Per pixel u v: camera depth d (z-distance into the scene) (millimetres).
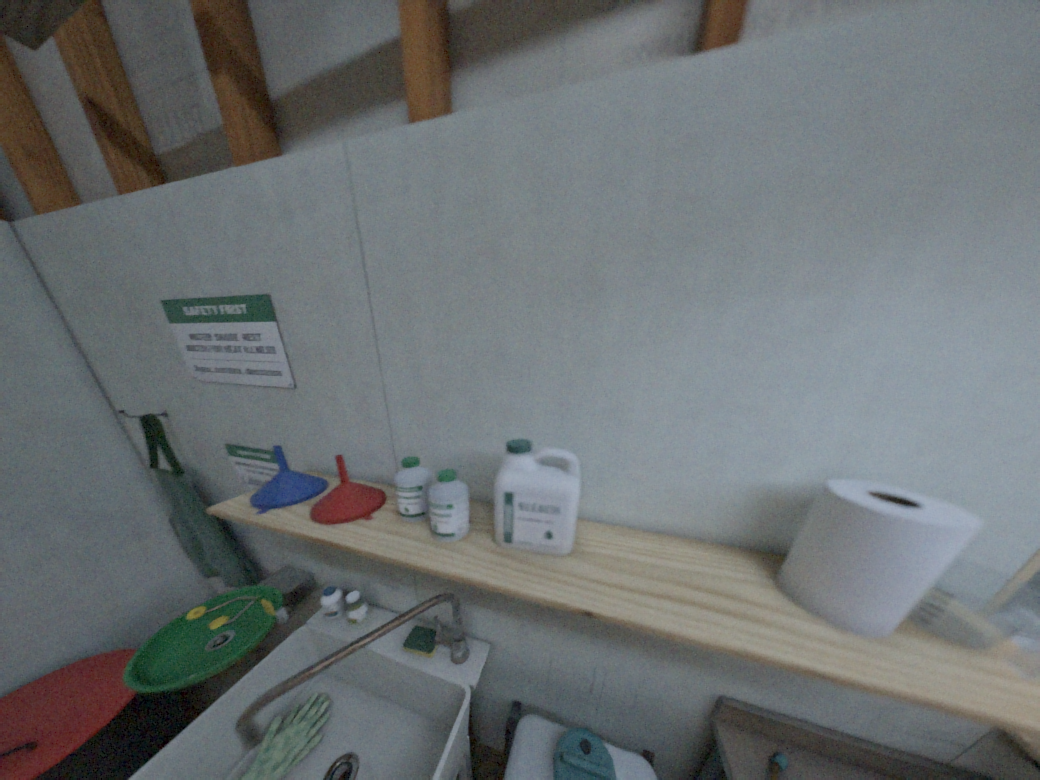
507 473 430
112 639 1028
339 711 812
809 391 382
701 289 376
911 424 363
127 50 580
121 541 1018
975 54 257
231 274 601
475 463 592
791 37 282
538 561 444
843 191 309
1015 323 307
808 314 354
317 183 476
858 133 292
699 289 377
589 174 367
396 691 804
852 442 388
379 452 664
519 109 364
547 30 393
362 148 435
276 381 674
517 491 420
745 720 607
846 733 564
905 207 300
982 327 315
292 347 625
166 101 595
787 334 367
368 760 716
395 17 436
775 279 351
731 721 620
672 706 683
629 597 381
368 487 604
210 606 854
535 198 394
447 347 515
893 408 363
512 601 716
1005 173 275
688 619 351
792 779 545
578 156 364
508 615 740
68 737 720
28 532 843
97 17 558
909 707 505
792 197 322
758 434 418
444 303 486
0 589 814
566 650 723
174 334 721
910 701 278
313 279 546
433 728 779
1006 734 472
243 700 704
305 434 718
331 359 605
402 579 824
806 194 318
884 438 376
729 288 367
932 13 255
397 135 415
